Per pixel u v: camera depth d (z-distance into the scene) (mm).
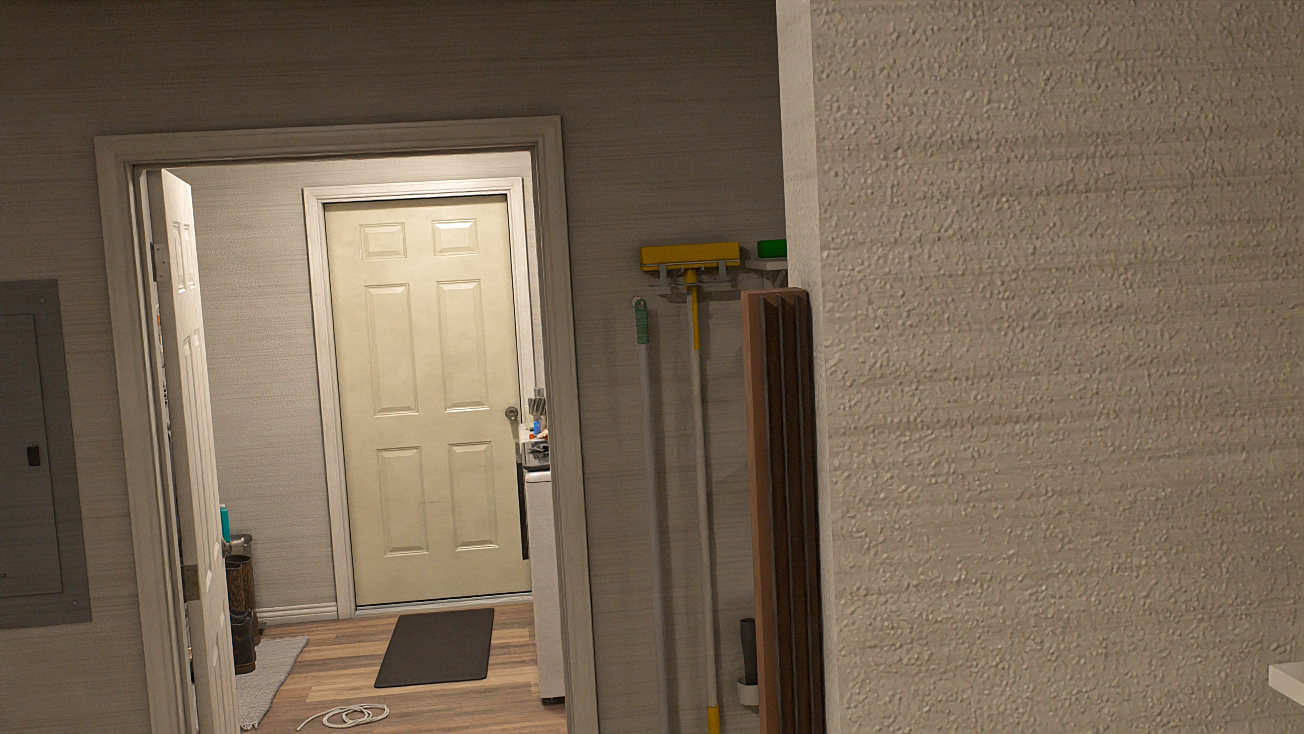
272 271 6221
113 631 3006
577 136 3024
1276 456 1073
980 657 1059
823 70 997
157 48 2895
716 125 3060
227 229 6178
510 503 6563
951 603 1051
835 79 999
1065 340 1042
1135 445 1057
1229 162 1044
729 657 3189
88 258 2920
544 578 5012
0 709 2992
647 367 2990
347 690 5367
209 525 3576
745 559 3170
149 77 2899
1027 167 1024
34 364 2920
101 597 2995
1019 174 1024
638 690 3170
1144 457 1059
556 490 3148
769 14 3050
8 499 2941
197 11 2898
